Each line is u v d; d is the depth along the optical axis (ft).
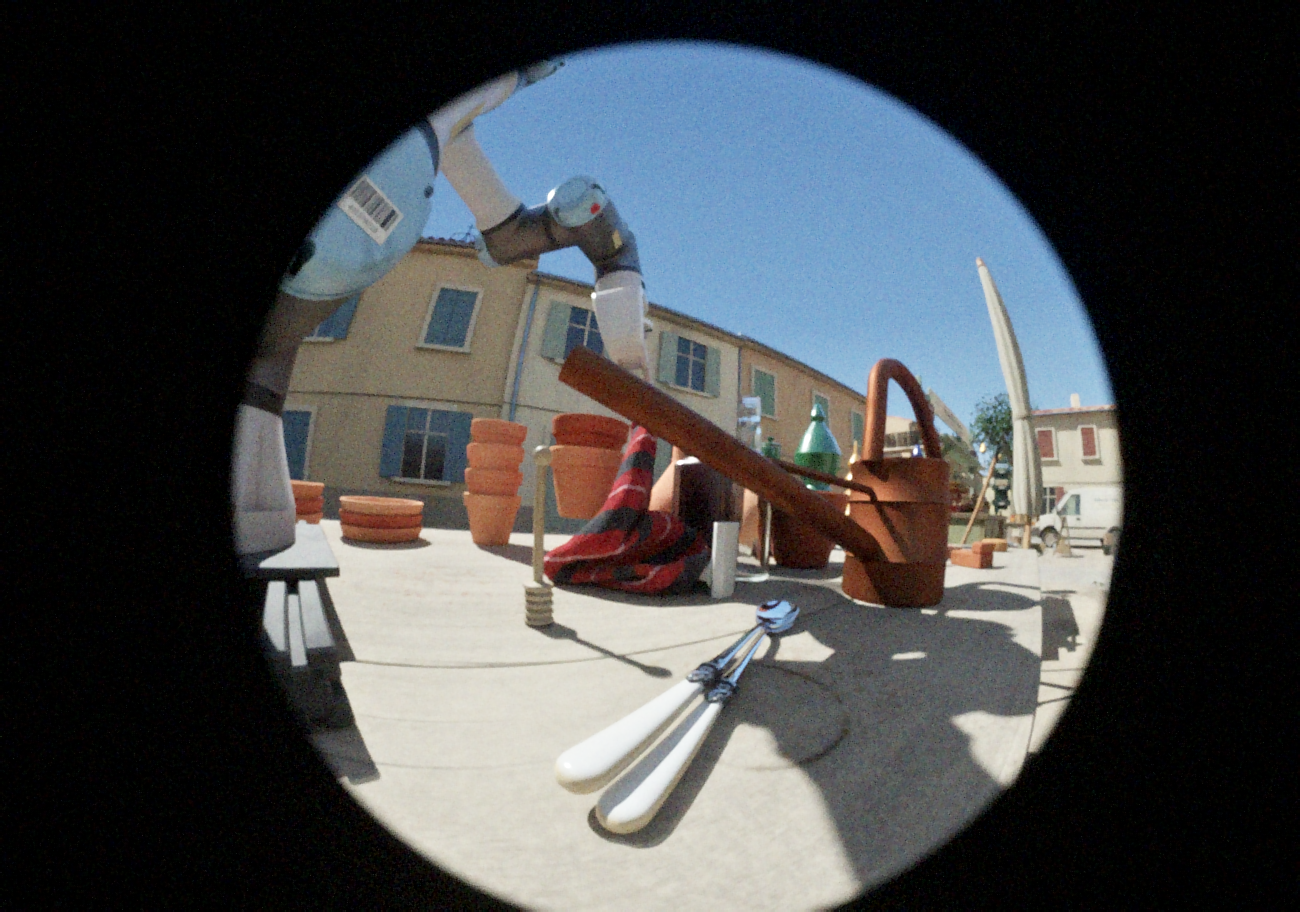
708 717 0.319
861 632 0.633
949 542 5.094
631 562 1.098
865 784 0.210
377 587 0.608
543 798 0.197
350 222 0.169
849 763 0.247
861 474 0.935
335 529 1.146
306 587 0.275
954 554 1.412
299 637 0.184
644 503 1.239
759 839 0.166
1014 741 0.176
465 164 0.600
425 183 0.245
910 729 0.280
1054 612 5.335
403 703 0.264
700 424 0.654
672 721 0.290
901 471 0.818
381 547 1.020
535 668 0.438
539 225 0.904
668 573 0.883
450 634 0.486
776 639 0.622
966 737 0.227
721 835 0.174
